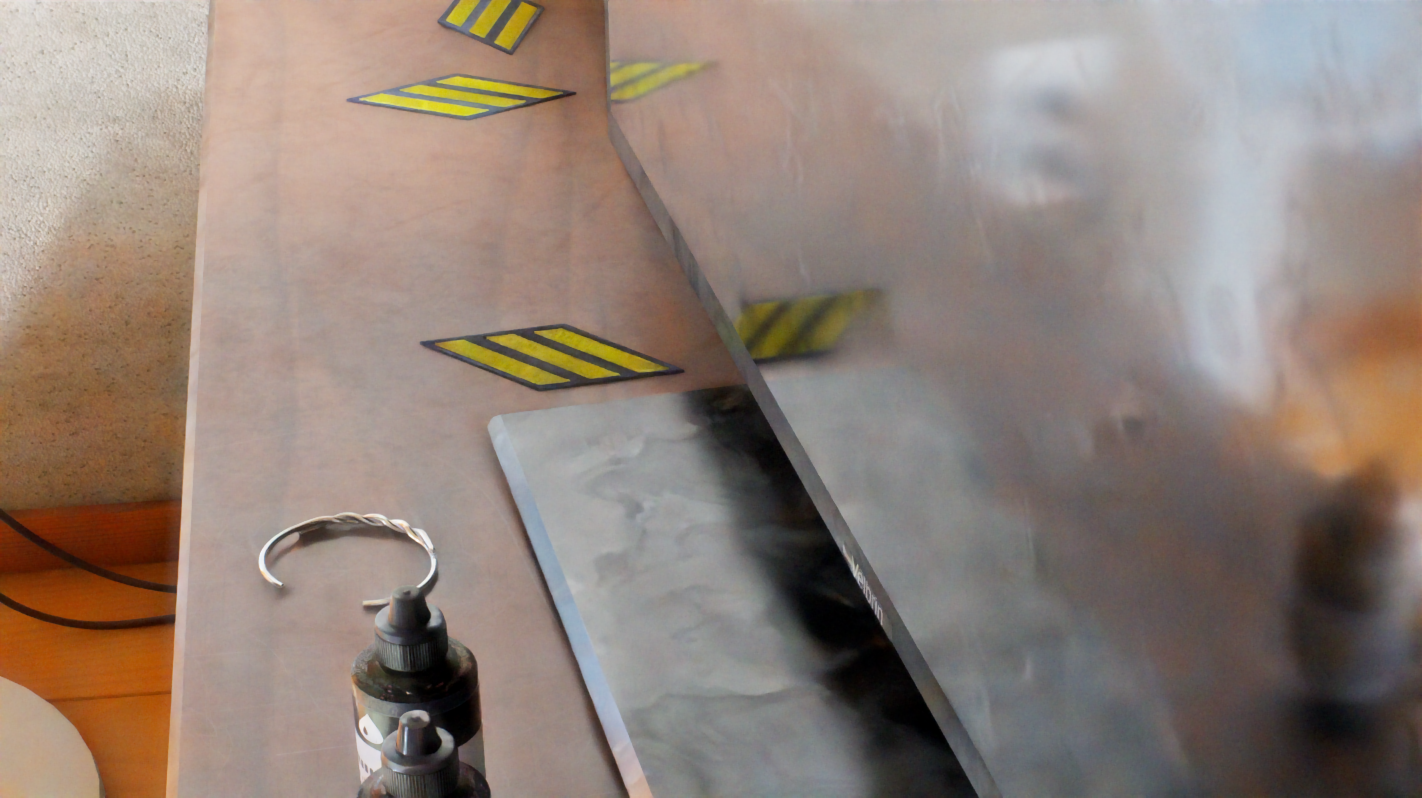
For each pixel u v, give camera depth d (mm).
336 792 848
